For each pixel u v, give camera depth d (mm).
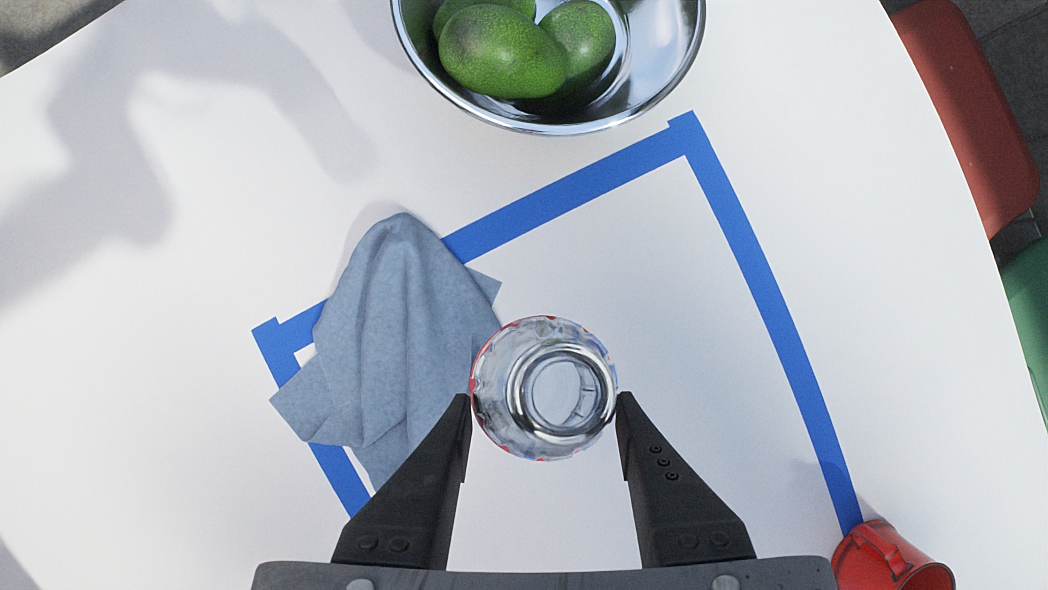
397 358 486
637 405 182
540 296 503
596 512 507
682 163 509
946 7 790
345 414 491
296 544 493
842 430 518
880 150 519
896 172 520
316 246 494
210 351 489
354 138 495
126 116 483
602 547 507
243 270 491
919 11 789
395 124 497
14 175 476
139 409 485
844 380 518
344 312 488
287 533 493
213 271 489
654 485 143
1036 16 787
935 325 524
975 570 531
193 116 487
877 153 519
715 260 511
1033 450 533
